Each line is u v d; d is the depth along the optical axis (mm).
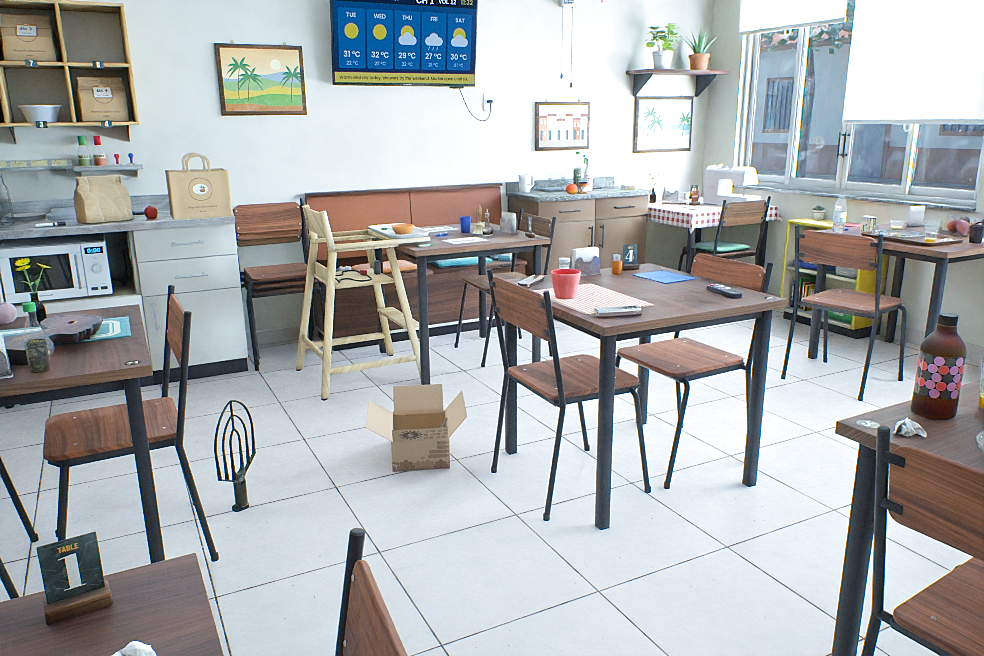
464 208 5206
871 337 3731
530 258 5216
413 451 3061
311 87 4609
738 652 2021
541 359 4485
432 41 4770
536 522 2680
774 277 5653
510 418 3177
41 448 3331
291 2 4444
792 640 2065
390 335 4838
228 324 4152
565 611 2196
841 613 1735
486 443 3335
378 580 2353
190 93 4312
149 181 4322
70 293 3805
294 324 4910
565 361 2994
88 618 1009
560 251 5188
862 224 4253
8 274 3663
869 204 4871
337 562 2451
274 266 4537
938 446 1503
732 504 2791
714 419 3573
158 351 4018
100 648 951
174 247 3932
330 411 3719
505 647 2050
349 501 2841
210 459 3206
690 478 2994
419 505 2807
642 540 2560
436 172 5113
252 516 2741
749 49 5631
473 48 4909
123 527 2675
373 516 2732
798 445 3283
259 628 2136
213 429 3517
